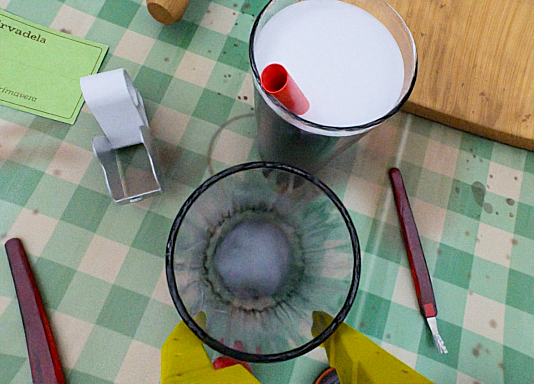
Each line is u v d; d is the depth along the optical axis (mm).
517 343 201
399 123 232
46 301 185
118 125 194
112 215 200
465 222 217
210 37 237
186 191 207
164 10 206
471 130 229
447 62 228
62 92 217
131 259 194
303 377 186
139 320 187
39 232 194
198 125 219
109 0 238
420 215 216
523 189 226
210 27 239
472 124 222
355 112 129
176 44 233
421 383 79
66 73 220
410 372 84
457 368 194
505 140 228
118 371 179
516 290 208
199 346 96
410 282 204
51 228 195
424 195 220
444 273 207
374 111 130
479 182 225
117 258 194
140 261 195
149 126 216
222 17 242
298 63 133
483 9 241
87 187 203
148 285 192
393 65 136
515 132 219
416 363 193
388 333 196
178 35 235
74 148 209
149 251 196
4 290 186
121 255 195
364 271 204
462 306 203
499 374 196
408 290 203
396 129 230
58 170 204
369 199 216
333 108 129
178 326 111
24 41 223
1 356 178
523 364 198
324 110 128
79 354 180
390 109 129
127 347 183
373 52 137
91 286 189
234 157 216
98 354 181
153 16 215
